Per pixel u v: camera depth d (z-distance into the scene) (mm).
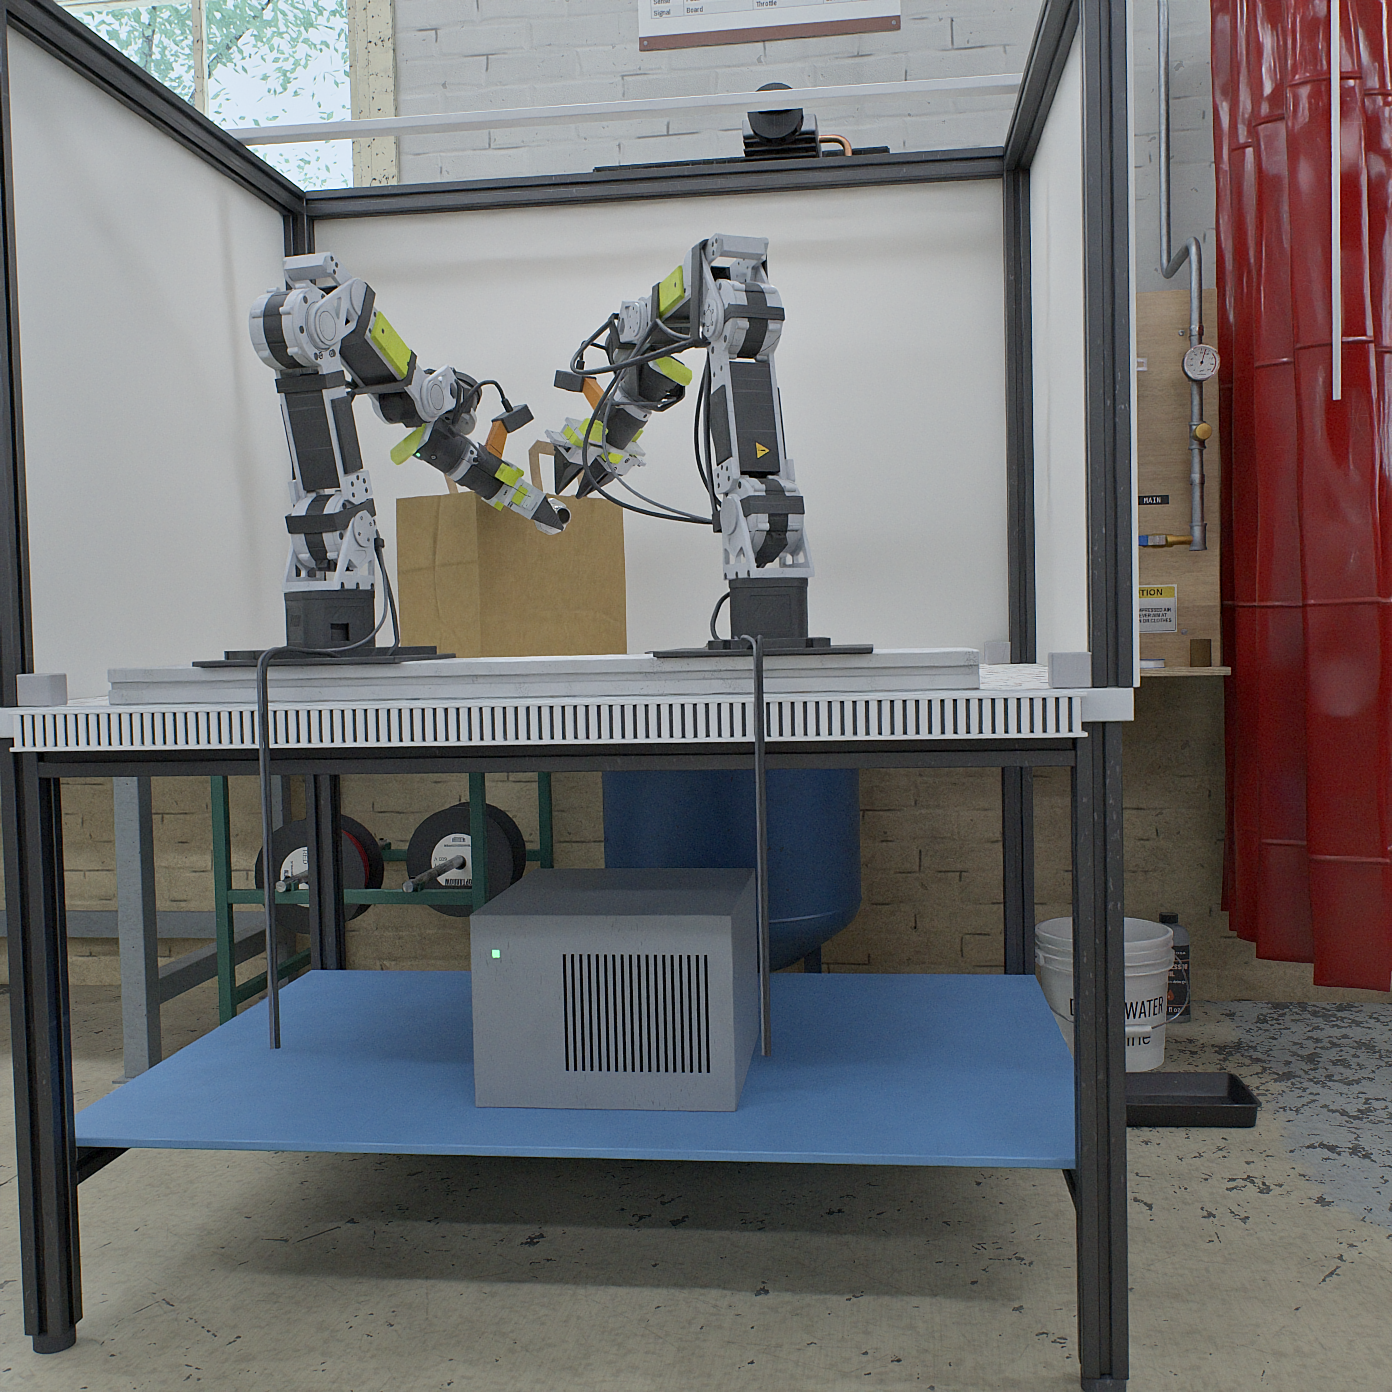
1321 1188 2038
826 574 2414
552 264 2448
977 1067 1863
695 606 2444
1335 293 2309
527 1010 1737
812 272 2394
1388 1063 2596
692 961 1709
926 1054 1924
